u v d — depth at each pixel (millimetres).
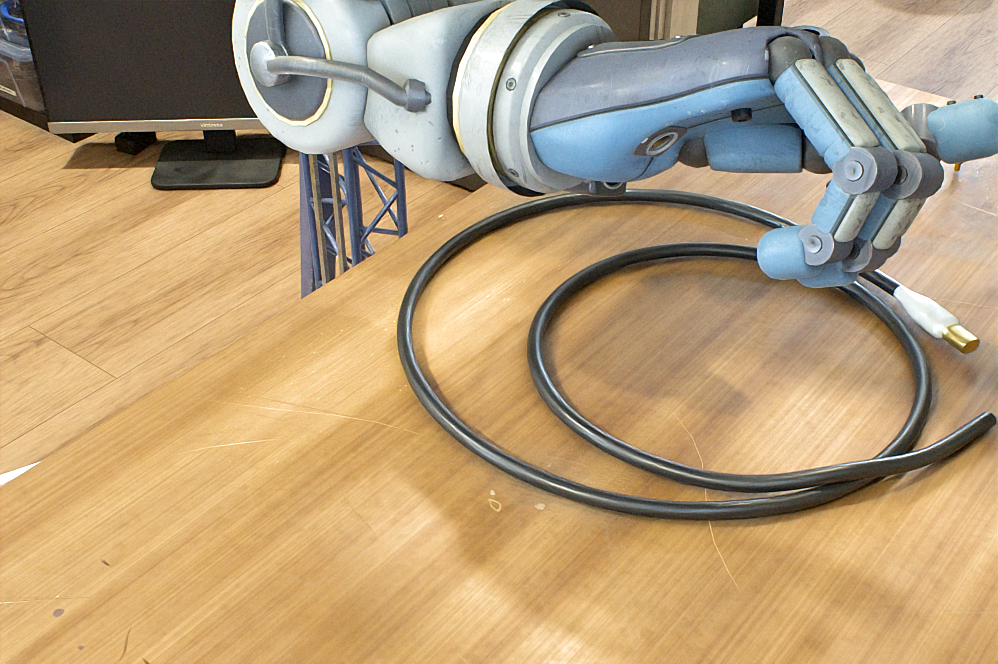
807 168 385
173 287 2072
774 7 2546
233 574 415
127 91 2303
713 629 394
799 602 403
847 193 330
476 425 477
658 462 449
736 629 394
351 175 1168
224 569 417
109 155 2458
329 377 502
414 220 2244
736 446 466
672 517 431
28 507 442
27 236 2209
